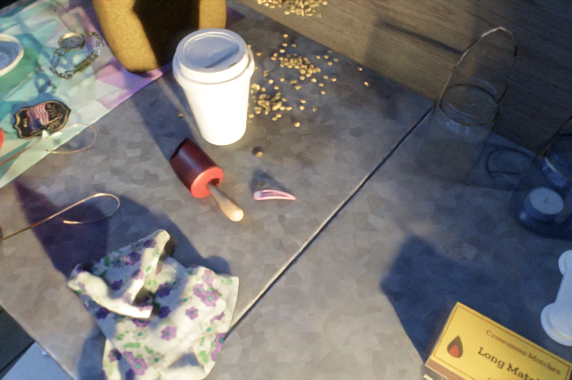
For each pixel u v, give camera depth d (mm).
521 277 535
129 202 590
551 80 558
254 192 599
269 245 556
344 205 590
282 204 589
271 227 570
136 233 565
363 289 526
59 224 571
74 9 806
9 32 772
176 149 634
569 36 515
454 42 607
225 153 634
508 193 599
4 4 1222
